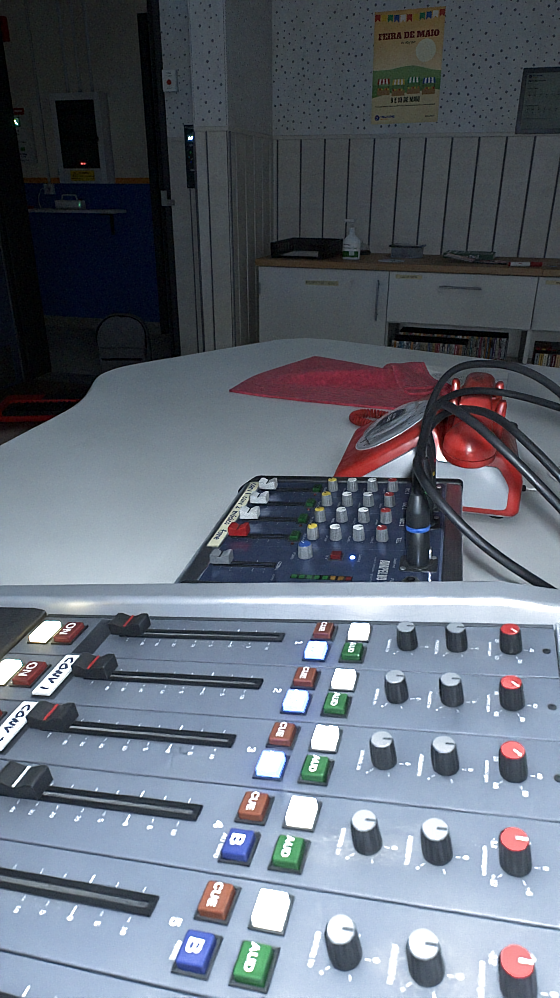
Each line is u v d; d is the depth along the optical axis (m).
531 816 0.265
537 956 0.217
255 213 3.047
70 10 4.529
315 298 2.946
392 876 0.252
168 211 3.429
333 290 2.909
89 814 0.306
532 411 1.107
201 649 0.414
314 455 0.925
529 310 2.715
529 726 0.309
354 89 2.972
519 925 0.227
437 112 2.913
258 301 3.242
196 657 0.407
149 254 5.126
